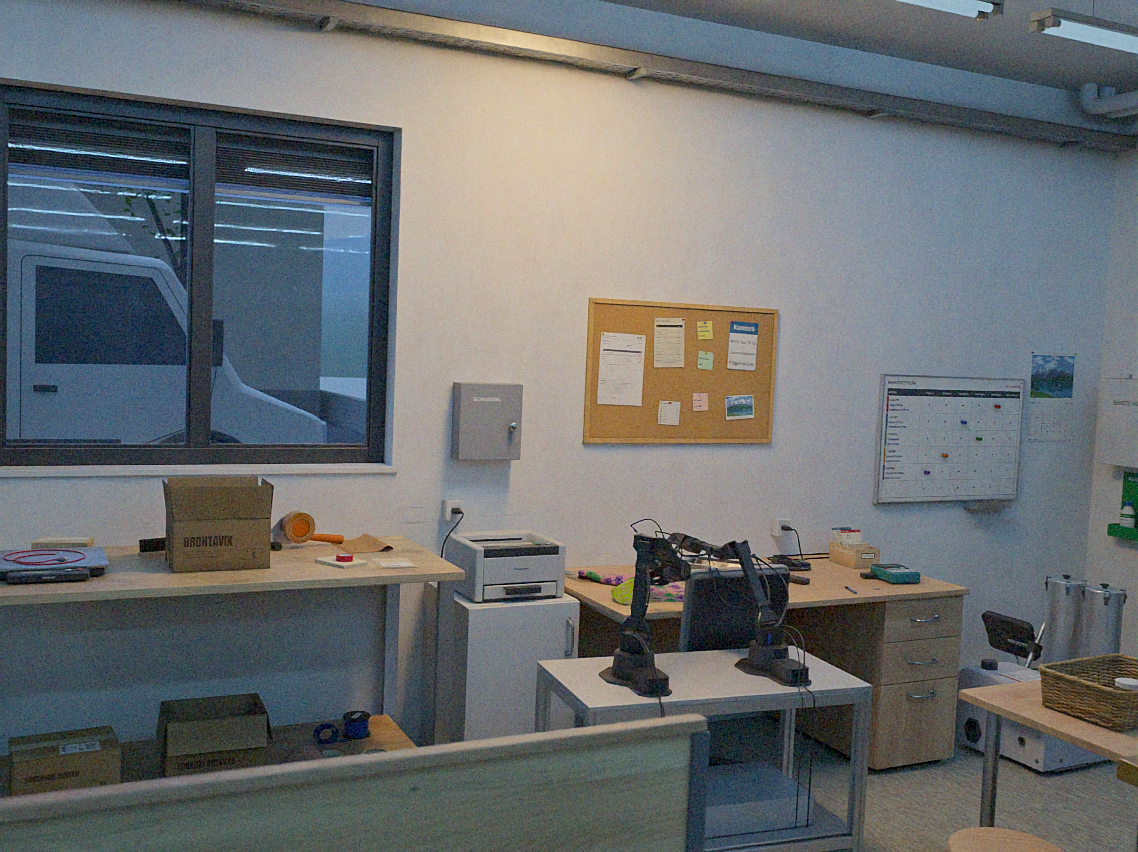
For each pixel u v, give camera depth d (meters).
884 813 4.106
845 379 5.214
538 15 4.416
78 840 1.334
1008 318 5.626
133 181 4.001
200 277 4.058
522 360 4.504
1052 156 5.667
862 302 5.221
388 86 4.182
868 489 5.326
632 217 4.666
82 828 1.335
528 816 1.592
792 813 3.585
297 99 4.043
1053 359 5.783
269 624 4.151
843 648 4.634
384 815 1.498
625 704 3.259
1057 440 5.840
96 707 3.914
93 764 3.417
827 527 5.238
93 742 3.480
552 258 4.525
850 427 5.249
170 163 4.106
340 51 4.095
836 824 3.631
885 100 5.022
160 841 1.375
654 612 3.929
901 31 4.775
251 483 3.798
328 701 4.272
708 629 3.940
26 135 3.902
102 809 1.337
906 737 4.509
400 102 4.206
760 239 4.949
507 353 4.474
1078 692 2.920
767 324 4.987
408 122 4.225
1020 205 5.599
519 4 4.378
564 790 1.613
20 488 3.756
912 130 5.267
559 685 3.460
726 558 3.828
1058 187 5.702
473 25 4.170
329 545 4.074
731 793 3.593
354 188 4.347
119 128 4.044
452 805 1.539
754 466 5.032
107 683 3.924
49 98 3.798
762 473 5.054
